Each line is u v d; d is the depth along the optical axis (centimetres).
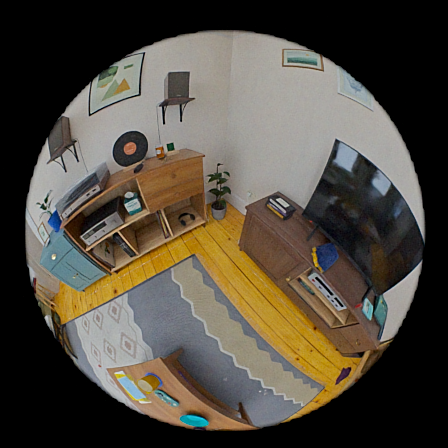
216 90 63.3
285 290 79.8
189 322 74.3
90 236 52.4
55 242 23.6
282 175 88.6
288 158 75.8
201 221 130.6
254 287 97.1
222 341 66.0
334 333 42.2
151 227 121.4
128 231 92.9
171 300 84.5
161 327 67.7
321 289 54.7
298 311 80.0
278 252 72.0
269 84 41.0
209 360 54.2
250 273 105.8
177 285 93.8
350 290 38.9
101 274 74.1
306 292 69.6
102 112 22.8
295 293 71.1
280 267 76.0
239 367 50.3
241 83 53.8
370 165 19.3
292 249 60.3
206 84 53.8
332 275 46.9
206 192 154.6
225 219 149.8
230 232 136.6
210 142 108.8
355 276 44.0
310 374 31.2
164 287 91.0
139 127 56.9
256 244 88.5
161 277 96.6
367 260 33.9
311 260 53.7
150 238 111.7
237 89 61.7
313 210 59.2
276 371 43.9
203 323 75.0
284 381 34.0
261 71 32.9
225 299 89.3
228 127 102.7
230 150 120.8
